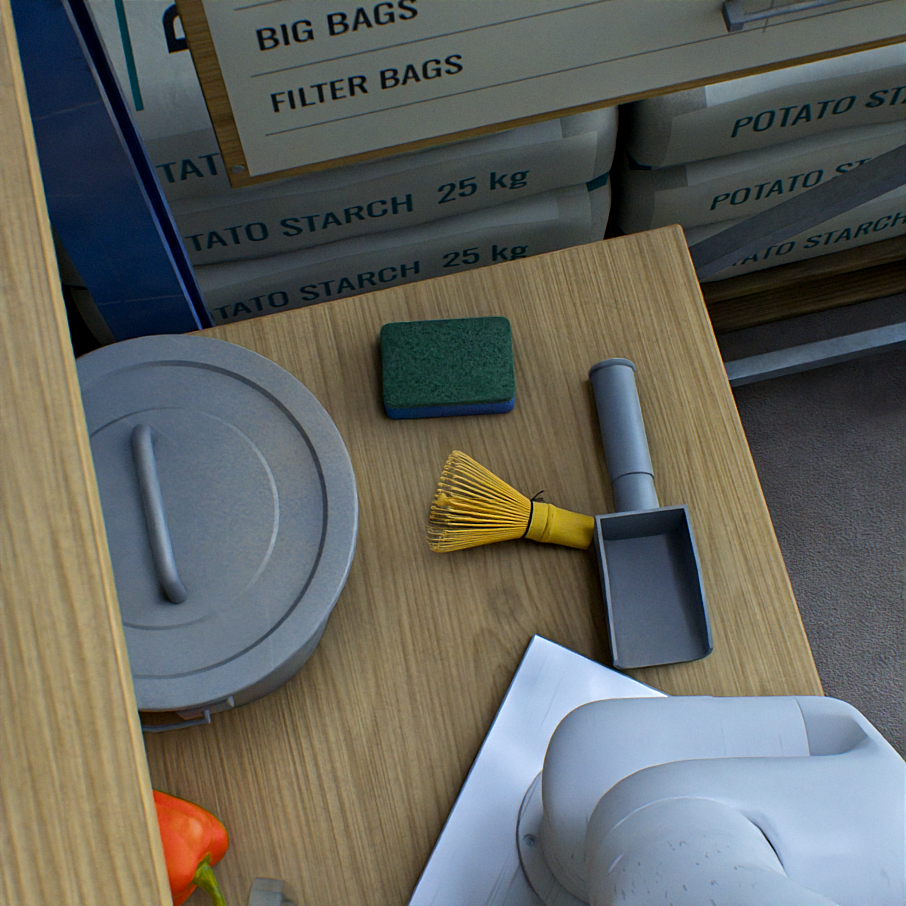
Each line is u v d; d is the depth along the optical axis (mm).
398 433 1245
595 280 1279
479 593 1208
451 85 1107
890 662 2073
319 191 1604
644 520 1187
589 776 847
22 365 655
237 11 972
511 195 1704
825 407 2173
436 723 1180
